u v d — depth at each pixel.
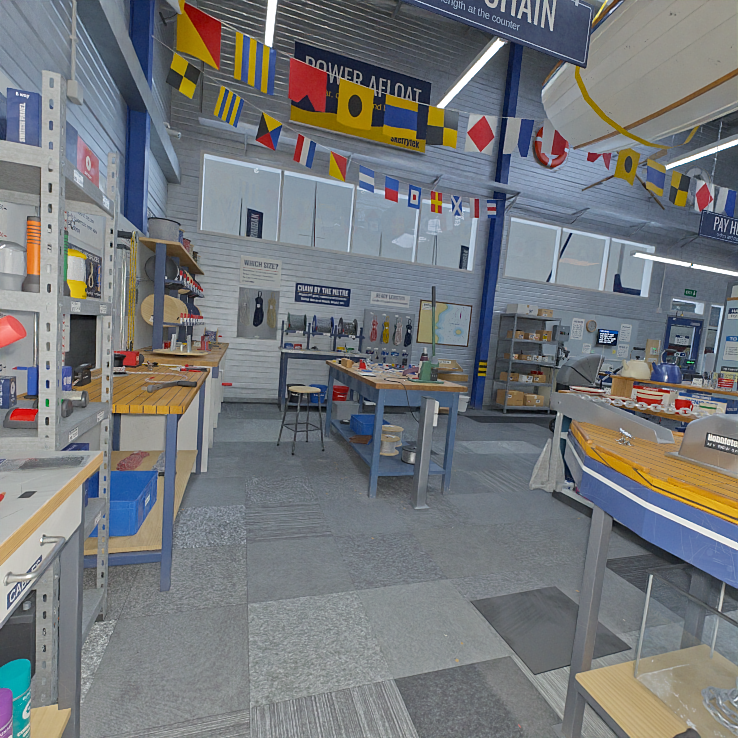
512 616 1.805
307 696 1.333
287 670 1.427
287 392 5.899
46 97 0.975
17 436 1.047
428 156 6.619
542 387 7.703
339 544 2.297
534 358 7.343
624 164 5.385
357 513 2.709
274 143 4.443
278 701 1.306
